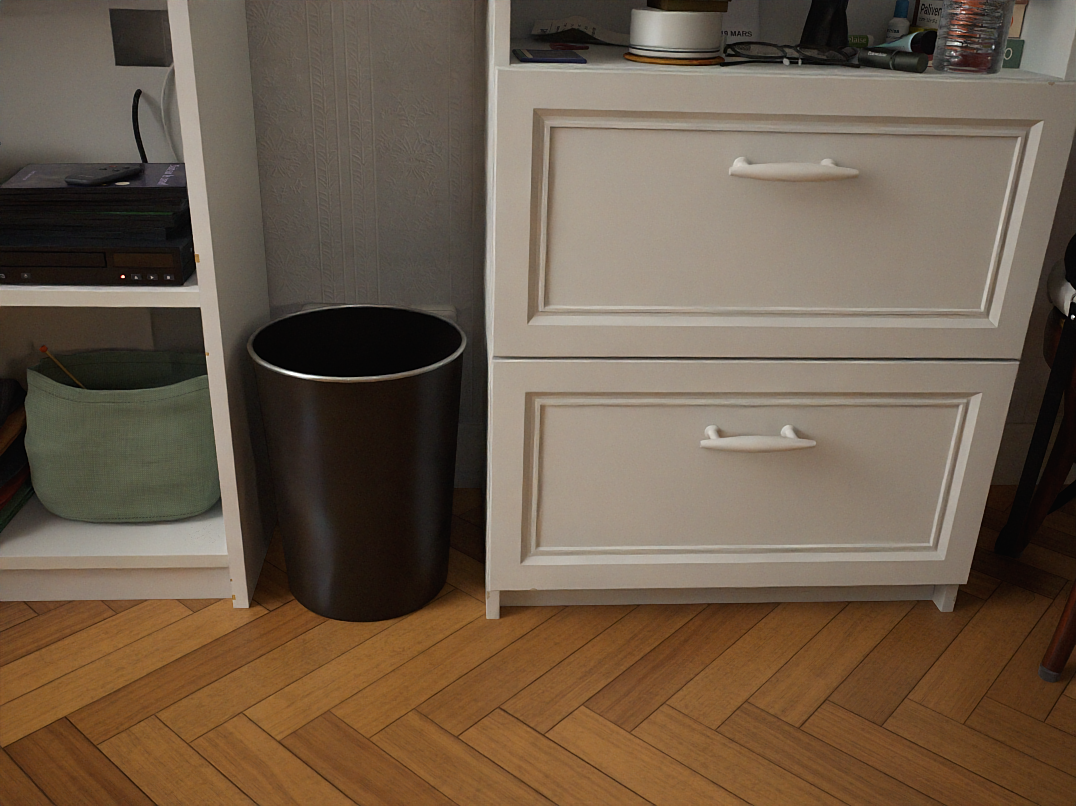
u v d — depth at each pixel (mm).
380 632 1219
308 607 1248
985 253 1088
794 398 1141
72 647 1175
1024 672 1189
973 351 1125
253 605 1260
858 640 1235
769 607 1291
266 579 1313
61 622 1217
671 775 1022
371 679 1141
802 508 1202
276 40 1289
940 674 1180
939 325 1111
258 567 1313
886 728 1094
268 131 1333
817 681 1162
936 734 1088
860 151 1033
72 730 1053
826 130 1019
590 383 1109
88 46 1235
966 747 1072
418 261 1418
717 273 1076
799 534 1217
